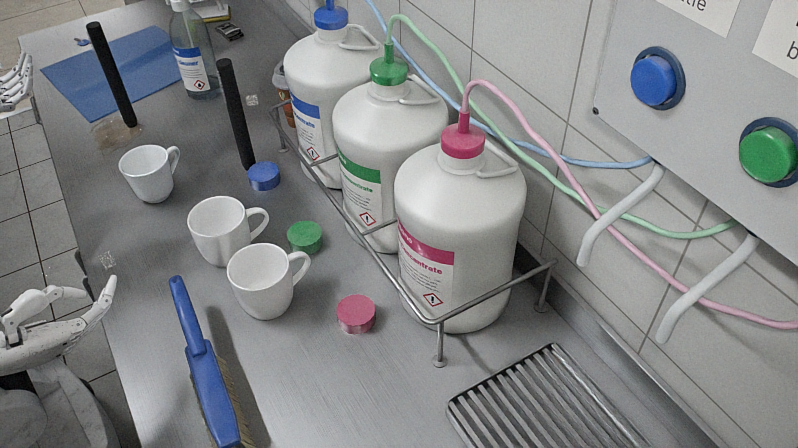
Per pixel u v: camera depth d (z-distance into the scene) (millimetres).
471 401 838
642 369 801
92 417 1473
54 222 2391
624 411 825
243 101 1335
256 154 1212
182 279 913
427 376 871
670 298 720
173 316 955
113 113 1323
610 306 831
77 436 1464
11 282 2191
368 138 869
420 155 831
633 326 803
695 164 465
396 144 864
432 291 856
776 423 646
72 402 1502
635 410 825
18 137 2771
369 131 872
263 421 832
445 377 869
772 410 645
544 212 883
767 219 428
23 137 2770
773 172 394
